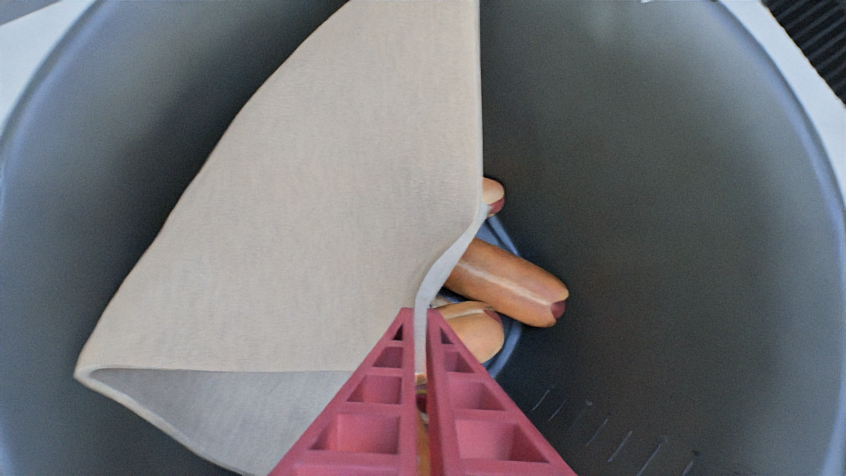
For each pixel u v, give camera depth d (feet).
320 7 0.672
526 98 0.877
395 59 0.492
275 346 0.536
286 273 0.552
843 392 0.512
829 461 0.494
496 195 1.134
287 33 0.681
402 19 0.486
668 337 0.736
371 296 0.563
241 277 0.536
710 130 0.647
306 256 0.560
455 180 0.493
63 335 0.488
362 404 0.292
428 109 0.484
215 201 0.561
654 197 0.775
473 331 0.818
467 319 0.837
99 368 0.497
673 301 0.744
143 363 0.473
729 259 0.649
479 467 0.244
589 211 0.949
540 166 1.013
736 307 0.630
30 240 0.477
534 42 0.754
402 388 0.315
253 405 0.664
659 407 0.688
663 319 0.758
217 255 0.536
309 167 0.550
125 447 0.499
